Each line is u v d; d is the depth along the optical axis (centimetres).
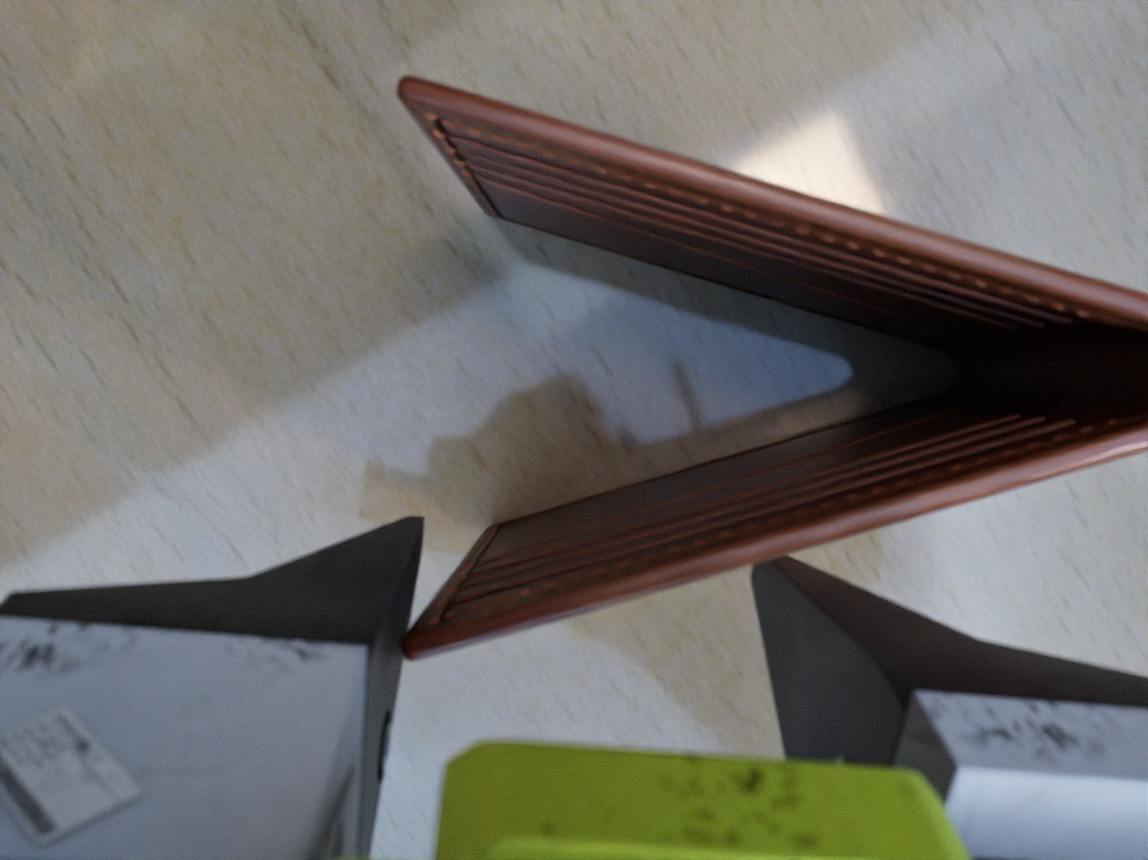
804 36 21.5
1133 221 21.4
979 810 9.0
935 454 14.6
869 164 21.6
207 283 22.3
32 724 8.0
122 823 7.2
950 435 15.9
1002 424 15.4
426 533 22.3
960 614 21.9
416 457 22.3
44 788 7.4
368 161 22.0
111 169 22.3
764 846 6.1
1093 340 15.2
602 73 21.7
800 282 18.0
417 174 22.0
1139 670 21.8
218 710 8.4
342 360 22.3
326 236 22.2
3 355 22.6
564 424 22.1
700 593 22.1
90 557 22.7
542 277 22.0
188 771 7.7
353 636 10.0
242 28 22.0
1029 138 21.4
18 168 22.4
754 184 12.5
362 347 22.2
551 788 6.3
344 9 21.9
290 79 22.0
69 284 22.4
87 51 22.2
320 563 12.3
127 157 22.3
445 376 22.2
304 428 22.4
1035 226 21.5
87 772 7.6
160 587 10.7
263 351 22.3
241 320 22.3
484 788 6.4
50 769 7.5
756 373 21.9
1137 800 9.0
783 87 21.6
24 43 22.3
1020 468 12.4
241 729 8.2
